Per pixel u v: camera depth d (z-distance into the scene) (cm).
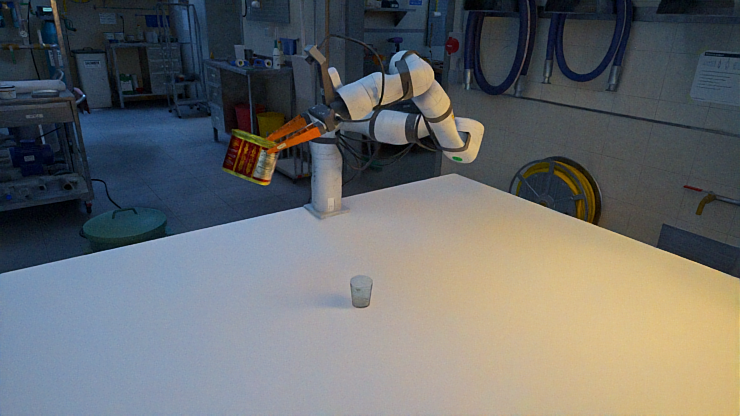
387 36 523.6
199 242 132.1
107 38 711.7
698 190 202.0
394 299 108.7
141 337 93.7
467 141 122.8
